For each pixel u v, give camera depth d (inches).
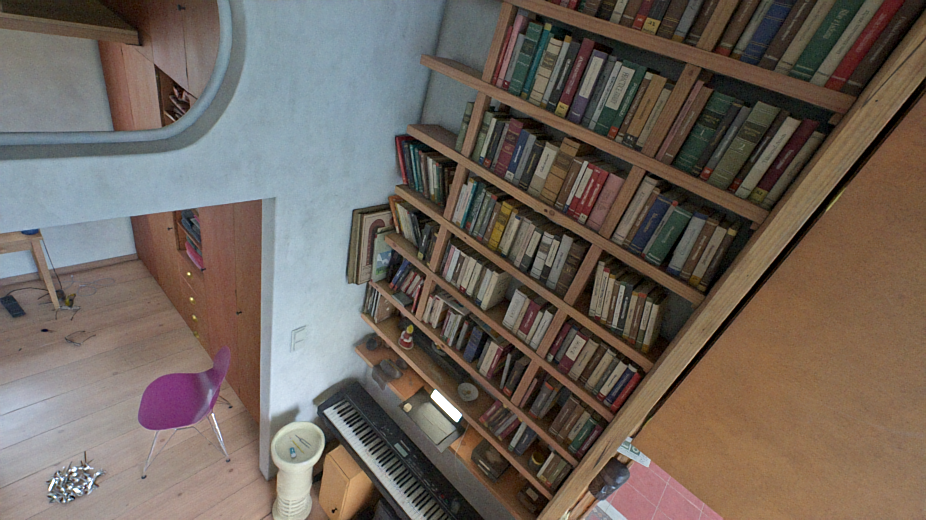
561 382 65.17
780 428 37.01
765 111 40.97
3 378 113.60
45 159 43.07
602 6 48.33
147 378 125.35
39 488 96.22
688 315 57.71
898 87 24.57
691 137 46.14
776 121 41.14
